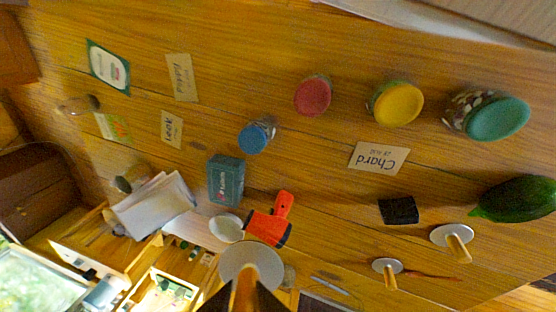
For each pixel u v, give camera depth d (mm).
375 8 685
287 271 681
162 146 582
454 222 431
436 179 394
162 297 1880
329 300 2030
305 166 470
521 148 326
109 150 670
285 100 402
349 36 317
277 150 470
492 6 288
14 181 1766
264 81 394
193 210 708
